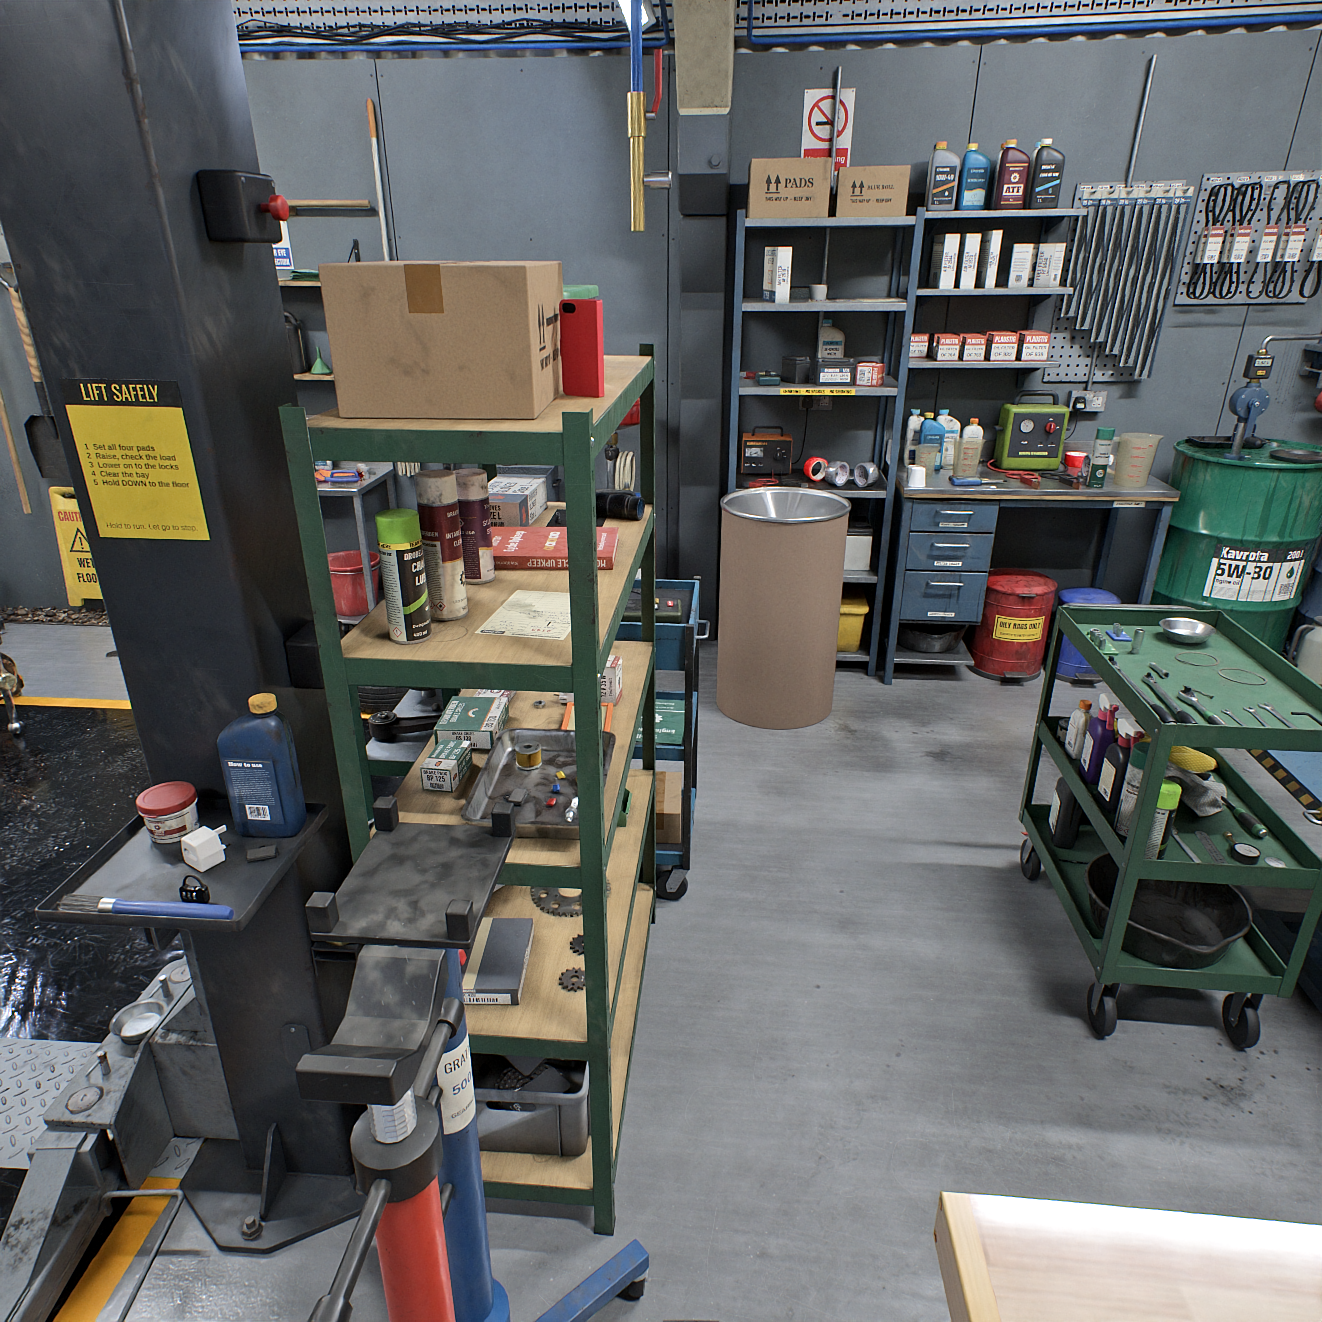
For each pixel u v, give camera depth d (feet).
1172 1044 7.553
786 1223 6.172
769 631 11.885
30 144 3.944
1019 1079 7.226
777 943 8.612
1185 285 12.860
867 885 9.391
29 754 11.921
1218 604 12.508
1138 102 12.119
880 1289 5.797
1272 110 12.035
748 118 12.578
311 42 12.736
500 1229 6.143
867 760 11.680
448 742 5.868
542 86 12.658
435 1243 2.240
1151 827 6.863
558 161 12.999
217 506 4.518
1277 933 8.460
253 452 4.776
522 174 13.107
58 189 4.003
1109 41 11.894
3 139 3.947
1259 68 11.875
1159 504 12.321
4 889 9.430
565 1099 5.937
